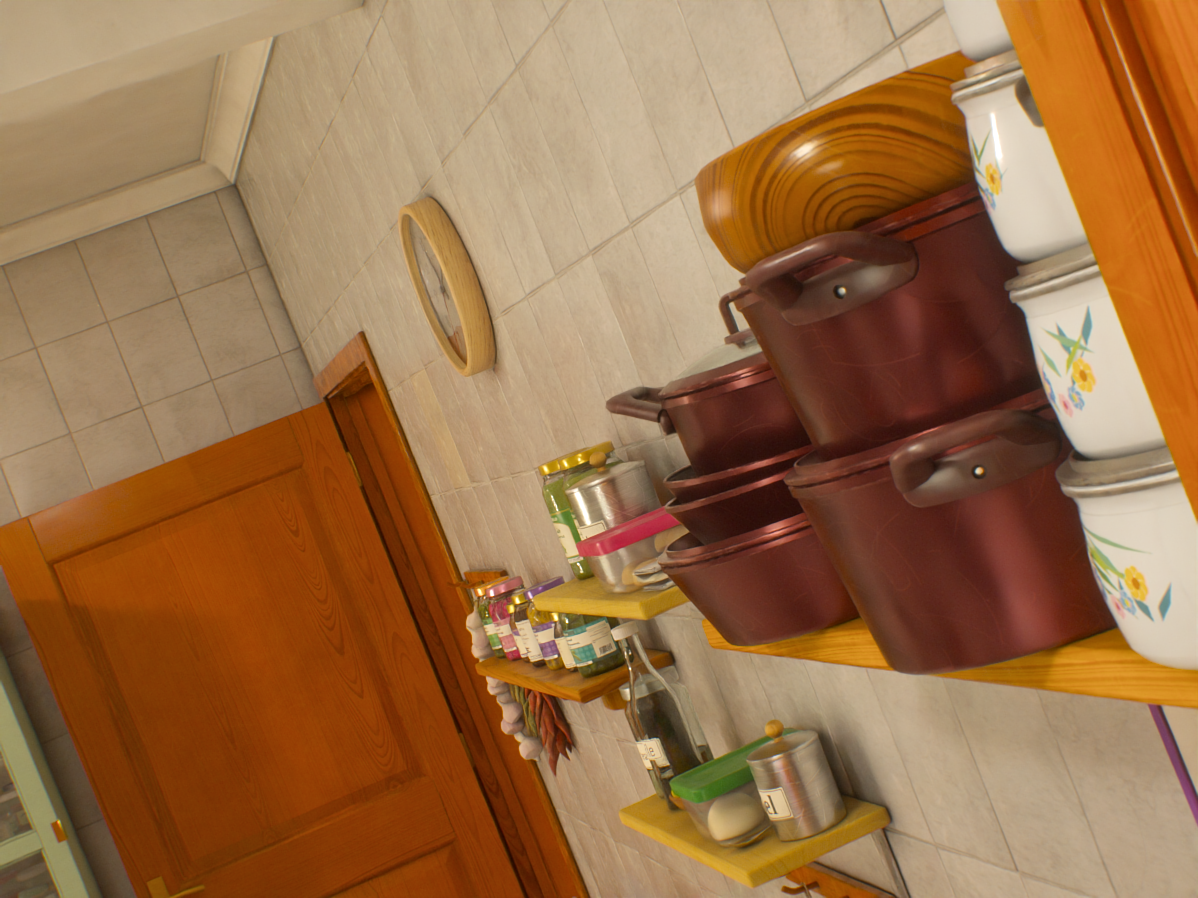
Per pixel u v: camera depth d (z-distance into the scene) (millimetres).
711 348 2162
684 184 2044
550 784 4316
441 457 4035
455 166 2956
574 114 2304
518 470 3368
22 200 4995
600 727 3550
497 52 2508
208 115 4849
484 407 3434
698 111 1926
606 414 2684
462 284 3087
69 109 4252
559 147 2412
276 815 5226
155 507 5195
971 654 1104
